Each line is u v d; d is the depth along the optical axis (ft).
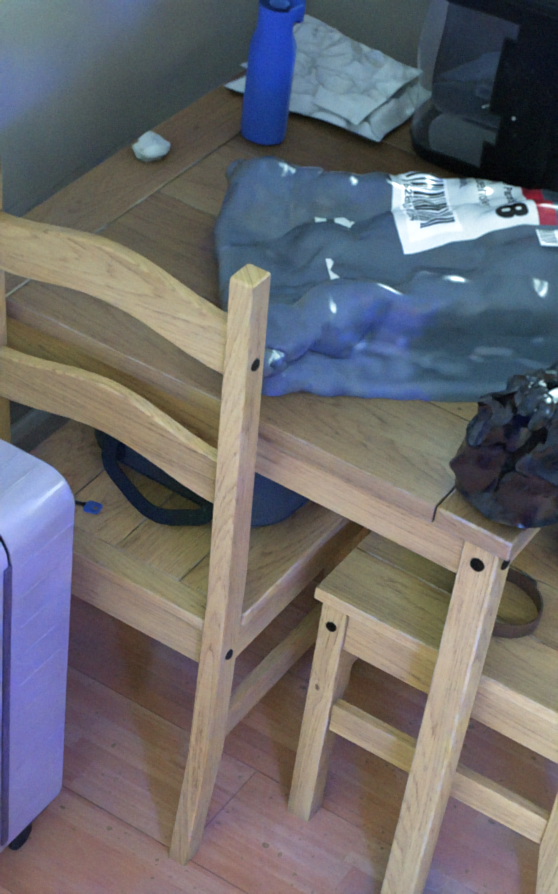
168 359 7.909
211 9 10.273
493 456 7.246
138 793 9.587
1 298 7.887
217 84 10.744
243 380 7.239
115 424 7.899
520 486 7.203
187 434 7.752
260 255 8.174
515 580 8.628
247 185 8.275
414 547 7.749
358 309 7.748
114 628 10.321
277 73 8.783
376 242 8.042
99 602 8.702
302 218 8.293
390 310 7.790
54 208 8.576
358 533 9.304
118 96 9.925
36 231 7.427
